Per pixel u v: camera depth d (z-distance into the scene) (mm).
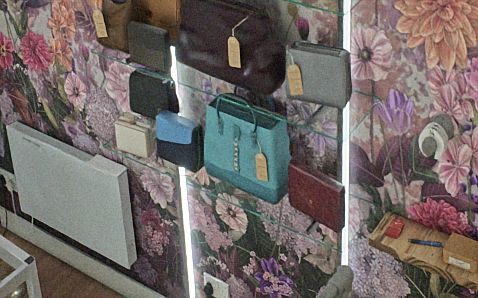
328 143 3049
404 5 2645
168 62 3041
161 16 3170
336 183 2819
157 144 3277
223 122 3035
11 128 4207
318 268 3316
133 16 3132
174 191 3711
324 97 2754
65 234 4247
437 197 2832
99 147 3946
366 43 2787
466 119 2653
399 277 3067
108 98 3768
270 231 3413
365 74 2835
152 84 3308
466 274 2690
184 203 3672
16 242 4667
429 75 2680
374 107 2861
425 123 2755
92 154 4002
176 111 3353
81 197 4033
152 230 3920
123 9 3123
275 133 2918
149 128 3279
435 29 2607
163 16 3164
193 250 3779
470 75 2588
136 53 3088
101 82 3757
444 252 2727
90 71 3779
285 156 2993
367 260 3136
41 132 4210
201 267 3787
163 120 3216
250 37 2808
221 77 2937
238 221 3515
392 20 2692
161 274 4002
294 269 3405
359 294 3226
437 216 2861
